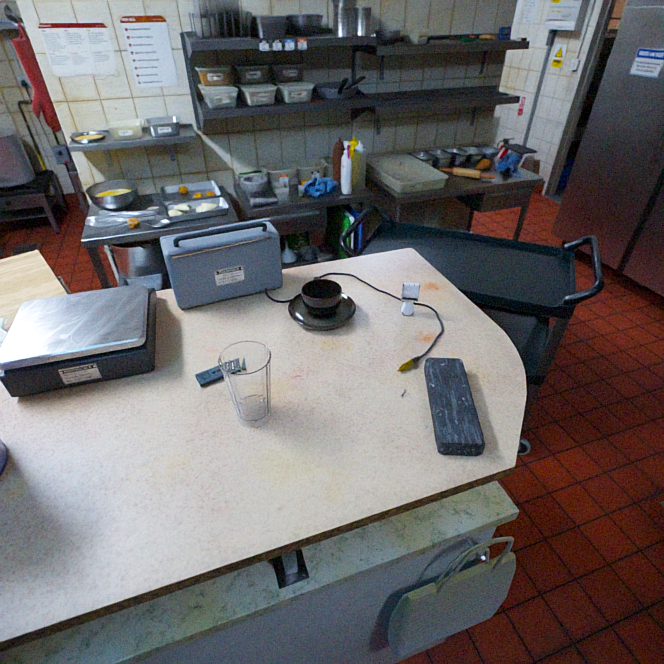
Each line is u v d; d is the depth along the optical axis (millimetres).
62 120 2165
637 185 2945
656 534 1748
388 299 999
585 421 2220
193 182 2544
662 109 2699
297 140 2600
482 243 1998
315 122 2573
